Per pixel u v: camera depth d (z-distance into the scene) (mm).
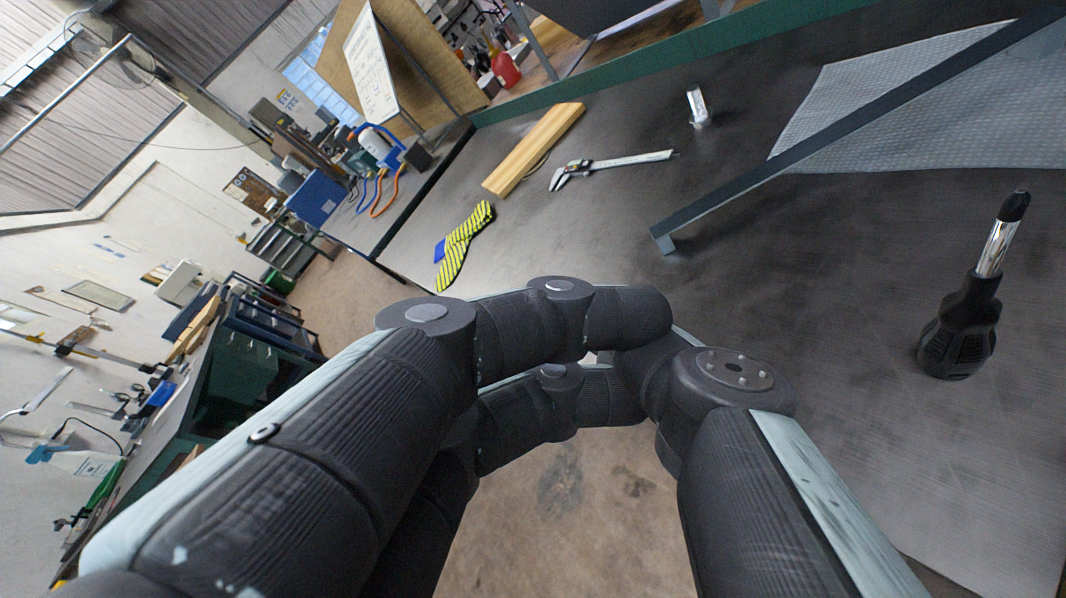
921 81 295
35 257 2889
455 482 77
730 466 59
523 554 1103
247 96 5268
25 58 3742
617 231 472
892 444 214
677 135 506
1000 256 144
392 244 1057
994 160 260
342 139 1639
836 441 230
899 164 299
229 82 5116
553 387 105
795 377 262
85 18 3724
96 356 2166
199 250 5326
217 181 5276
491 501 1278
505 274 583
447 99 1346
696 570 55
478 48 1599
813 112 382
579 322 96
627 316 97
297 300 5033
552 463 1213
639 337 99
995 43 275
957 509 187
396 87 1492
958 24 336
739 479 57
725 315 320
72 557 1159
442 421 61
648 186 484
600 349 103
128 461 1498
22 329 2099
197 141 5051
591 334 97
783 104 416
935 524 188
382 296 3069
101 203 4634
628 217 474
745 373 80
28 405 1410
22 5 4037
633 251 434
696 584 55
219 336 2272
